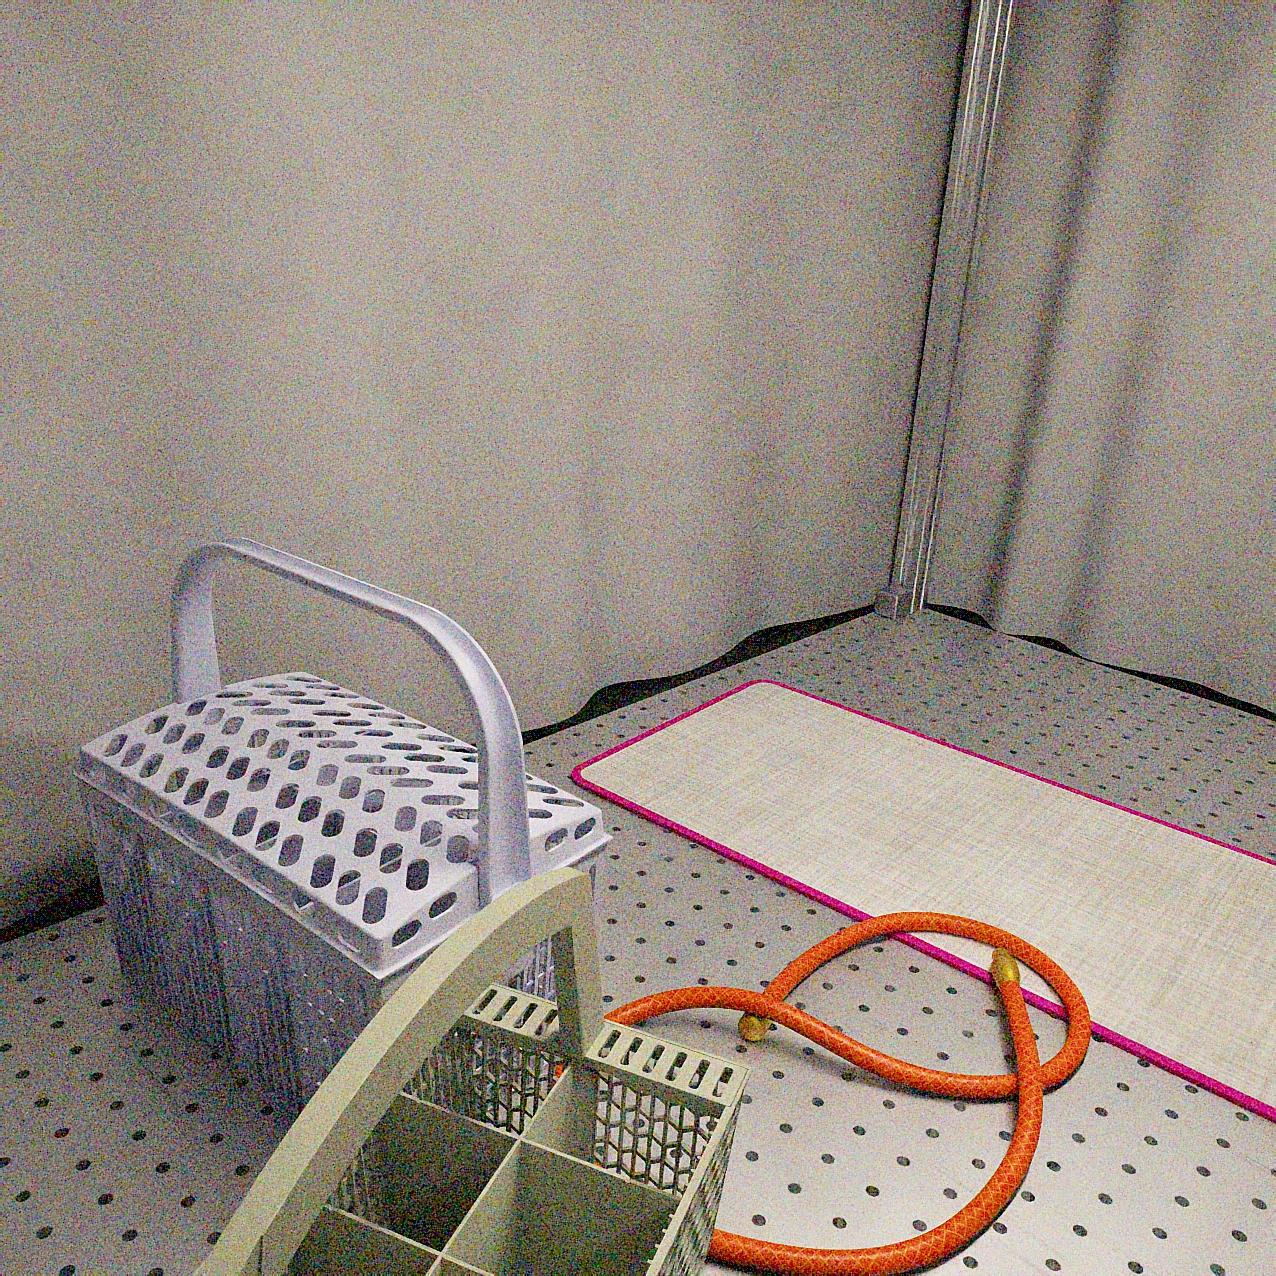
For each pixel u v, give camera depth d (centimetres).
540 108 76.8
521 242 79.0
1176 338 101.4
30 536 63.4
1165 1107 58.2
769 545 113.5
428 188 74.1
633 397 93.4
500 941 35.3
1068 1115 57.4
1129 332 105.7
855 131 101.1
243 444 68.7
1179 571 106.8
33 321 60.5
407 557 79.9
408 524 79.4
